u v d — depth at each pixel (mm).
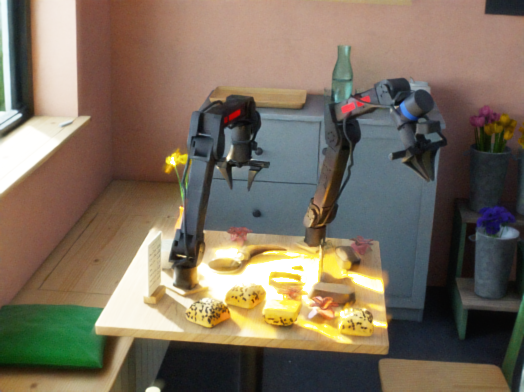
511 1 3844
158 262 2309
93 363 2470
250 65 4036
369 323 2137
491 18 3882
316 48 3988
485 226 3654
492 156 3840
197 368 3463
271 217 3799
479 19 3888
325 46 3981
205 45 4023
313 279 2462
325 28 3956
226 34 4000
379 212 3761
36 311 2679
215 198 3792
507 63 3938
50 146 3165
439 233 4214
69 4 3462
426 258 3800
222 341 2135
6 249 2872
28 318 2623
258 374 2521
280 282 2435
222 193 3783
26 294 2982
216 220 3823
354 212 3770
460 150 4080
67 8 3468
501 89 3976
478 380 2537
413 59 3967
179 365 3480
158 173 4233
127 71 4090
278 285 2377
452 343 3732
